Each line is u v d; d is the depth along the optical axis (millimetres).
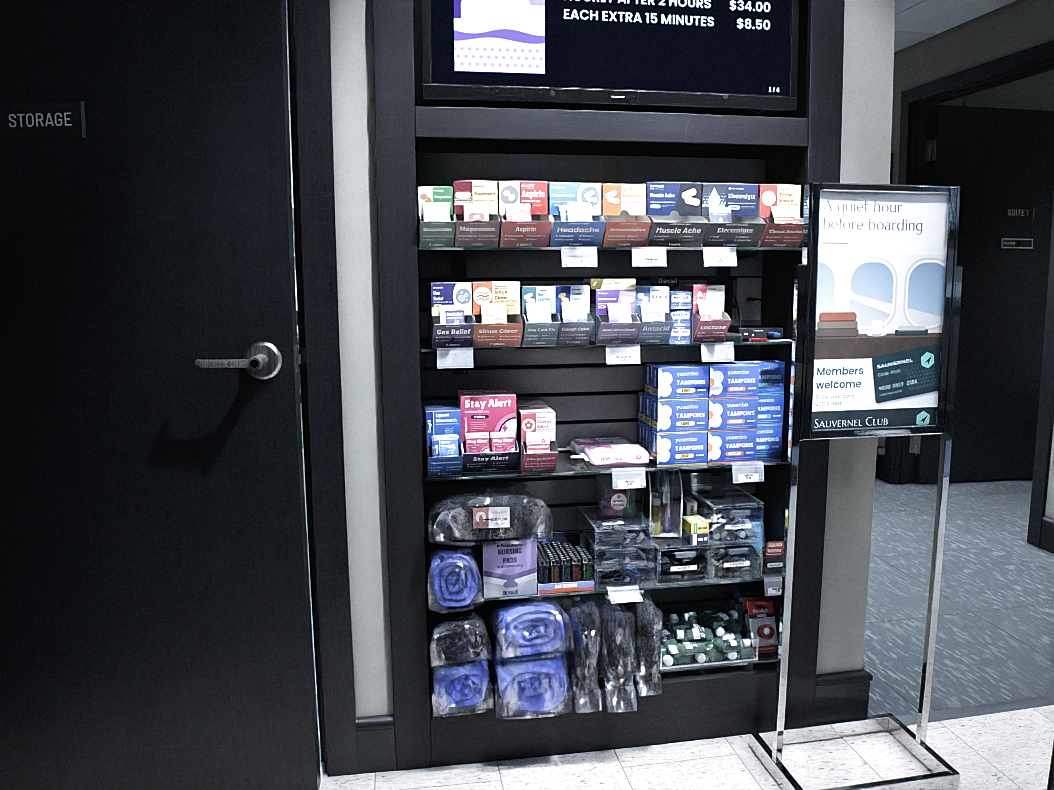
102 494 1773
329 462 1877
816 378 1832
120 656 1827
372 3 1756
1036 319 4618
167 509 1785
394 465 1902
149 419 1756
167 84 1661
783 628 1899
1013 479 4773
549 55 1856
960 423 4650
